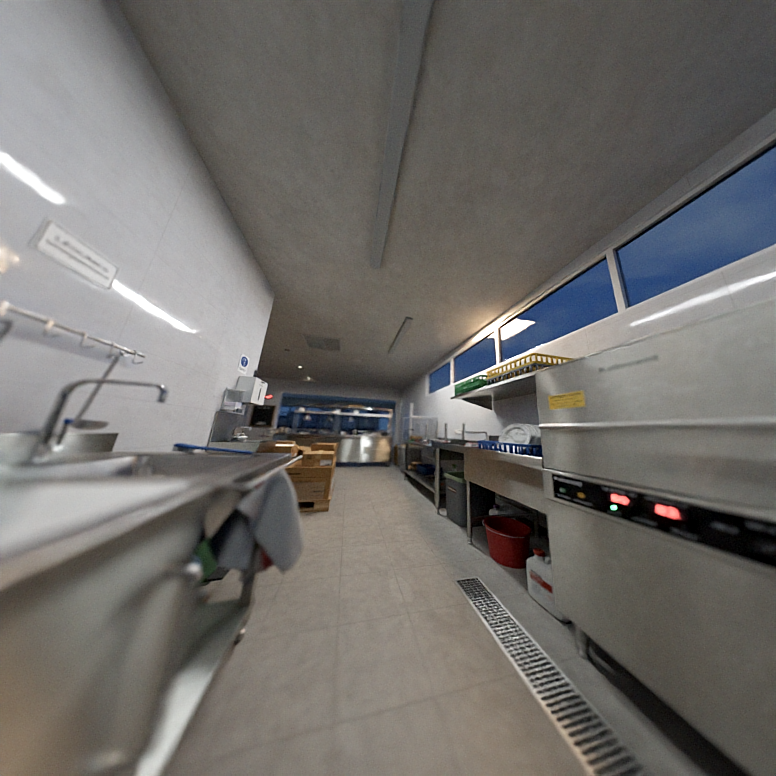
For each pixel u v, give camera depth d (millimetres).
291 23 759
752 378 481
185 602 340
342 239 1616
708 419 533
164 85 908
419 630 844
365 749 525
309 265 1886
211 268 1323
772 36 752
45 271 641
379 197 1292
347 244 1658
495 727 572
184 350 1192
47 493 304
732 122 957
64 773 234
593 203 1307
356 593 1024
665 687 547
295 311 2640
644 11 716
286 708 596
